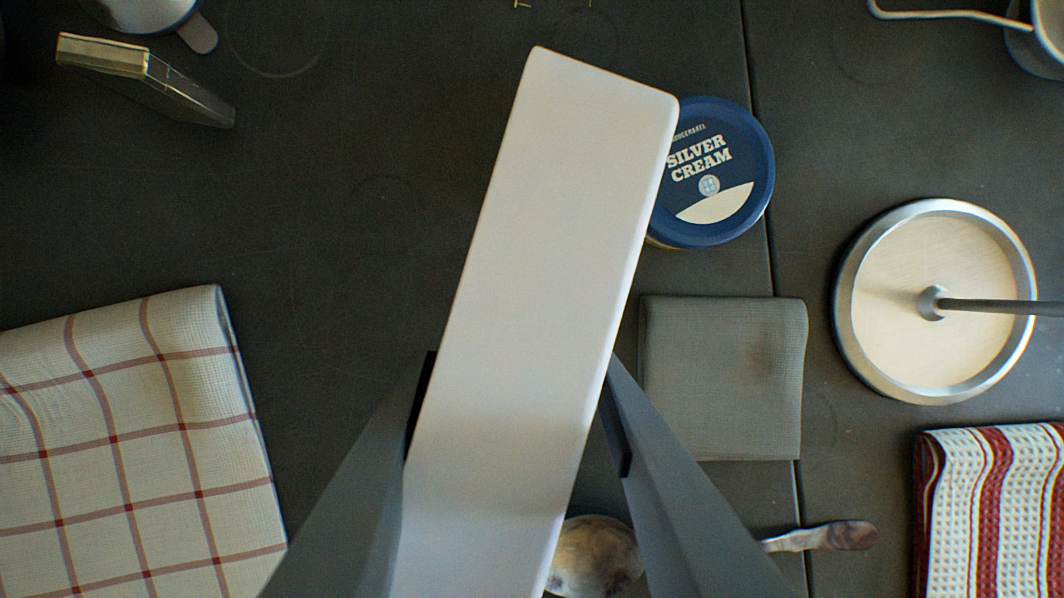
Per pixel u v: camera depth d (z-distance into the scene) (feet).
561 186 0.262
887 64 0.937
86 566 0.909
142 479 0.905
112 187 0.893
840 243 0.952
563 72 0.264
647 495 0.235
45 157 0.886
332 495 0.213
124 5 0.824
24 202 0.889
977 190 0.957
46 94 0.880
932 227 0.938
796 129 0.937
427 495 0.252
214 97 0.828
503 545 0.254
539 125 0.262
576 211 0.262
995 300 0.821
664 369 0.932
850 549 0.980
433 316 0.929
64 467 0.898
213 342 0.875
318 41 0.894
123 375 0.888
